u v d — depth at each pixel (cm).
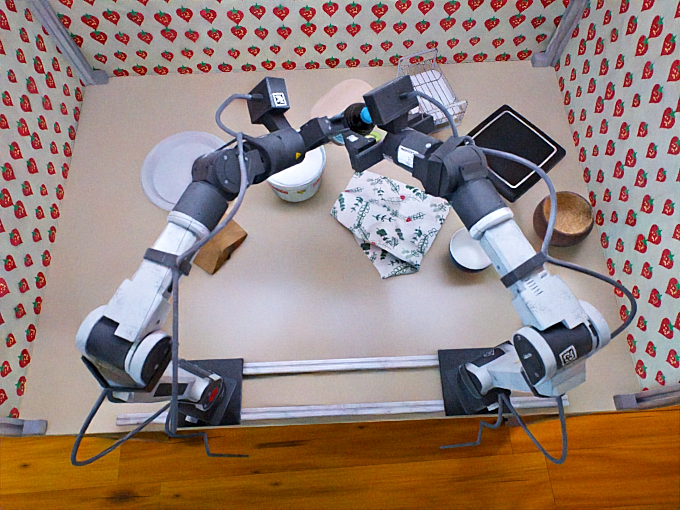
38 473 164.0
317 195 117.1
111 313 57.5
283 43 123.6
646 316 96.2
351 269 109.8
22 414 98.8
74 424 97.9
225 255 109.8
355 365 99.6
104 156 122.1
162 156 121.7
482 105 126.6
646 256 95.4
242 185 58.9
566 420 168.3
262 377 100.9
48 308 107.2
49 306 107.4
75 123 124.9
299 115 126.1
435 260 110.3
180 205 61.6
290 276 109.3
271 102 69.3
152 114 126.8
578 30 117.8
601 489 160.1
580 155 119.2
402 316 105.5
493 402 88.1
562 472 162.1
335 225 114.0
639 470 162.1
